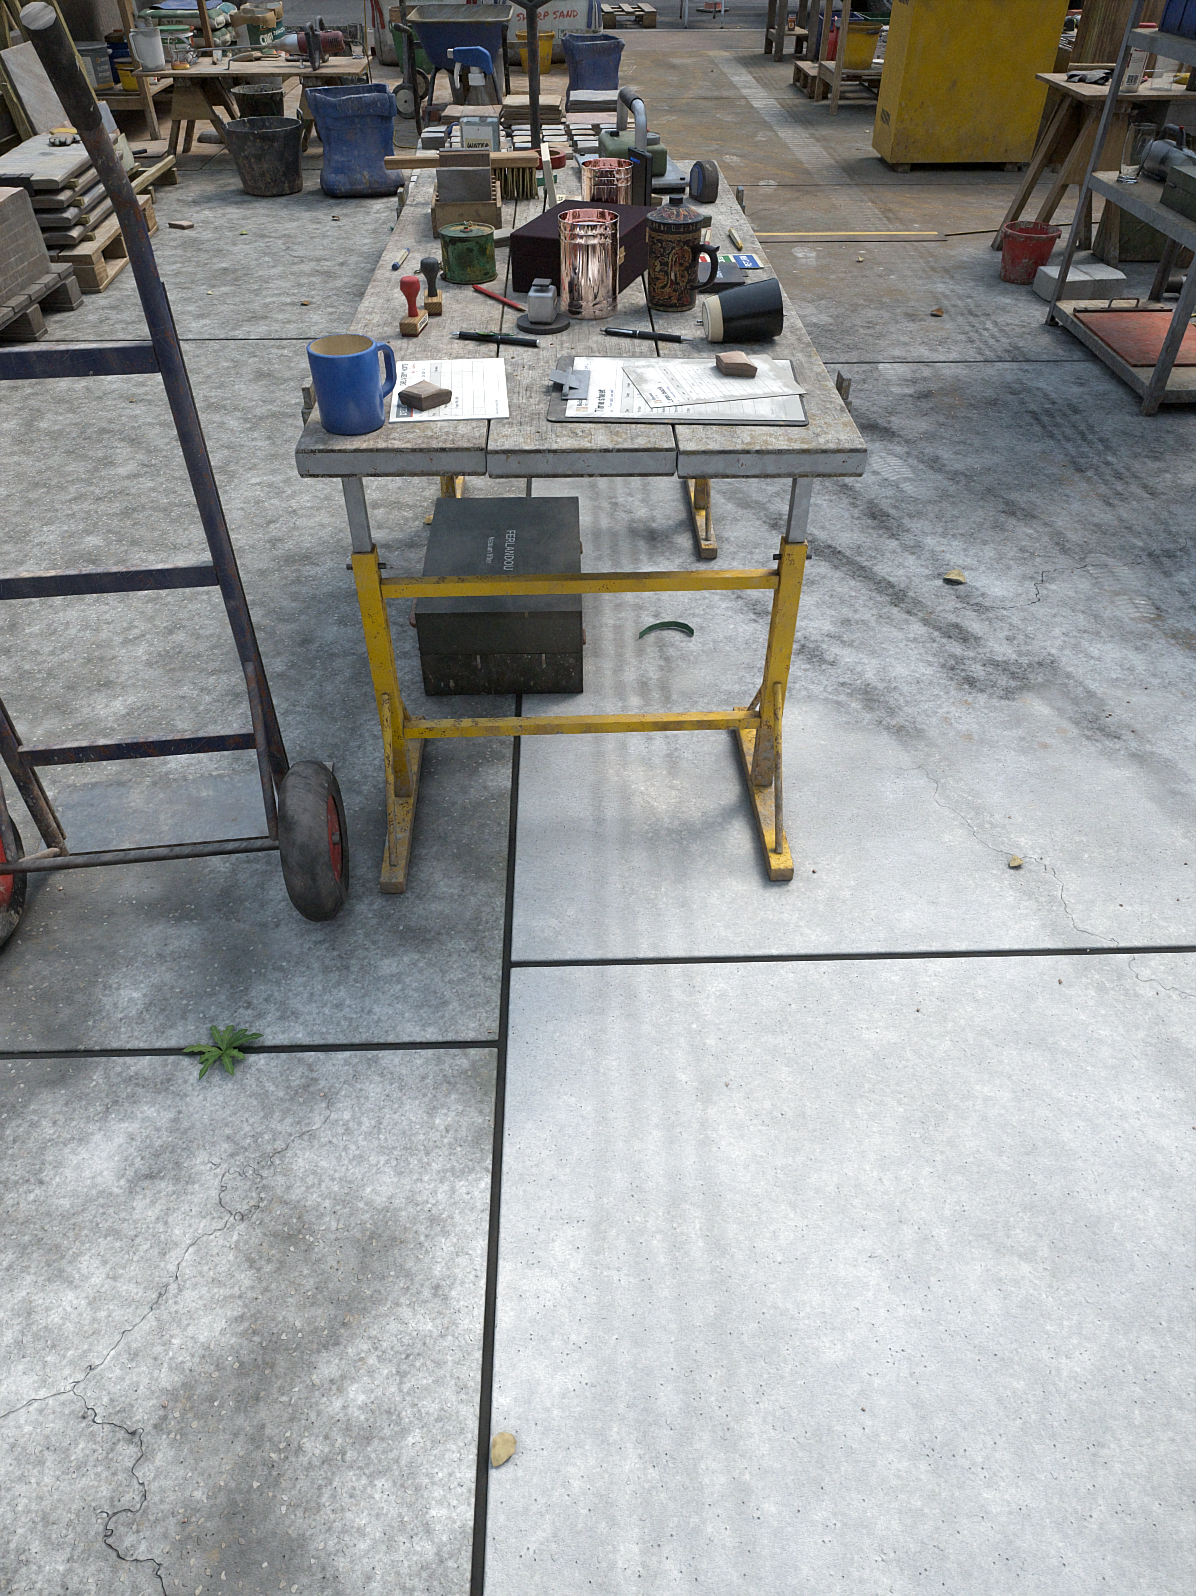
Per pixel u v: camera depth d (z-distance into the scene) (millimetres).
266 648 2311
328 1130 1432
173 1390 1188
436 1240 1318
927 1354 1218
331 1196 1362
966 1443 1149
